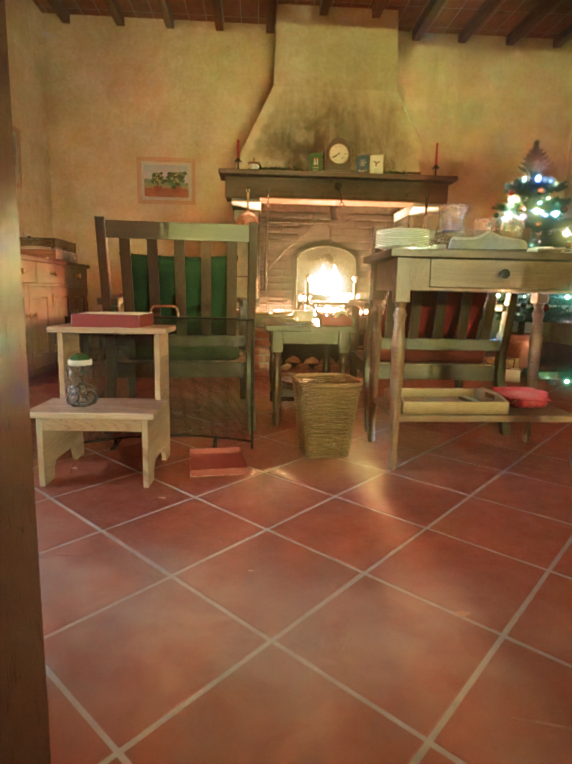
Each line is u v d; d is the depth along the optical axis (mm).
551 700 793
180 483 1655
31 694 247
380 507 1499
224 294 2300
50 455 1642
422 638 931
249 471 1778
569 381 3809
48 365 3392
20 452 233
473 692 806
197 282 2232
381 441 2172
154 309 2231
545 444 2172
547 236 4019
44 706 263
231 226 2138
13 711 229
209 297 2244
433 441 2185
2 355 216
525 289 1743
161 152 4517
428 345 2371
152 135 4491
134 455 1925
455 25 4360
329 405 1867
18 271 229
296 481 1692
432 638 931
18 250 229
